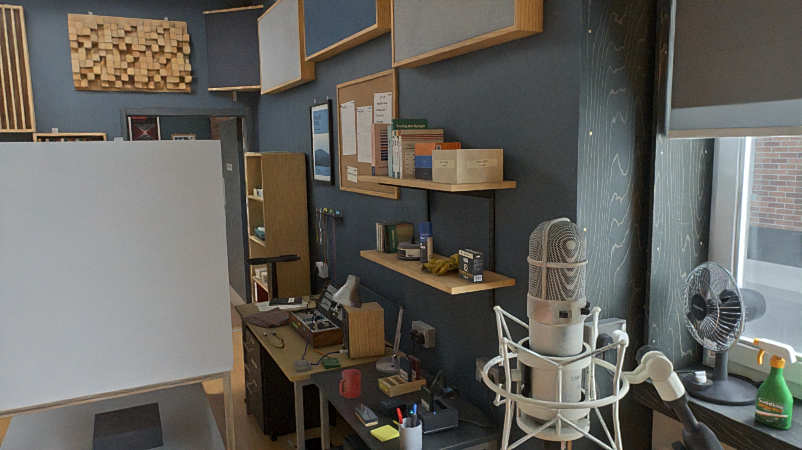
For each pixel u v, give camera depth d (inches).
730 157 71.90
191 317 107.44
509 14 71.46
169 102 201.00
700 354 78.12
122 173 99.73
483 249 87.30
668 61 69.26
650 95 71.74
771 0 58.48
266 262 154.66
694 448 21.60
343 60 132.83
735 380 69.74
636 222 73.19
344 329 112.41
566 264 20.52
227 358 111.20
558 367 20.56
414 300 109.54
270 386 136.78
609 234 71.39
